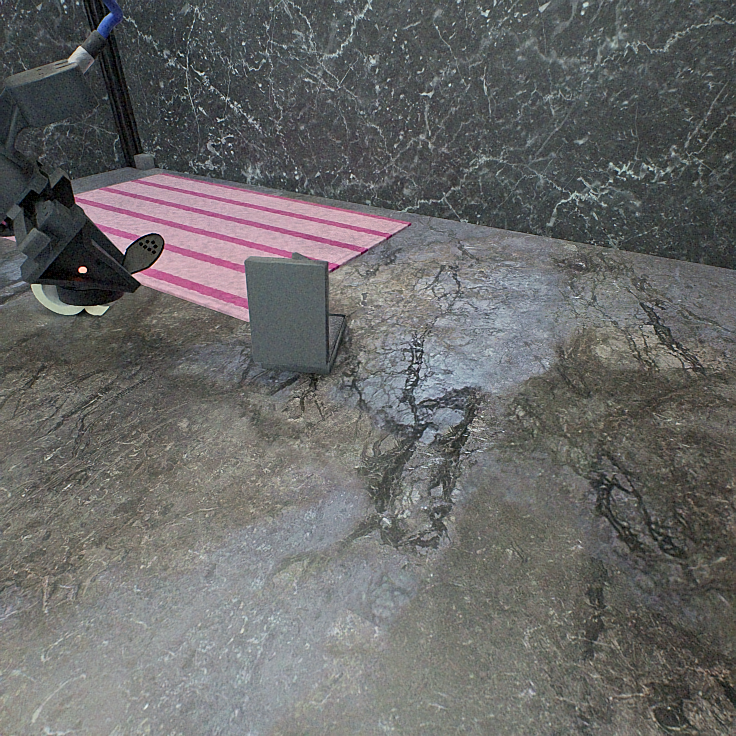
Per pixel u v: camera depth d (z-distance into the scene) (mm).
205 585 266
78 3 885
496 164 711
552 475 336
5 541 288
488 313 528
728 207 603
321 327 390
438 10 648
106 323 501
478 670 233
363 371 435
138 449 352
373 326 502
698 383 426
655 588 268
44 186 330
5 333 482
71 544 287
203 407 391
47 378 421
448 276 607
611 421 383
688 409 397
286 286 378
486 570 276
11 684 226
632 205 653
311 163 862
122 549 284
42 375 425
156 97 957
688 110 575
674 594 265
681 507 314
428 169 764
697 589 268
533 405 398
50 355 451
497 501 316
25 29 826
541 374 435
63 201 394
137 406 392
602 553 286
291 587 266
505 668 234
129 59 942
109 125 1000
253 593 263
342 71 752
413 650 240
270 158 899
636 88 588
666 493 324
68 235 322
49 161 919
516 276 609
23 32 825
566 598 263
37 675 229
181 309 527
